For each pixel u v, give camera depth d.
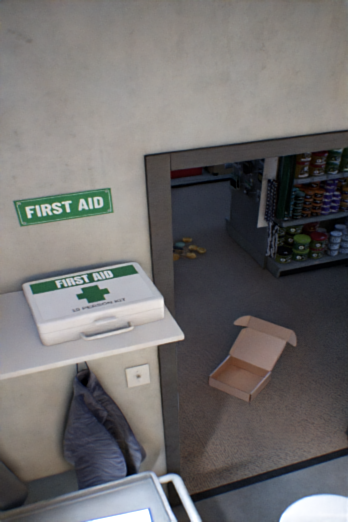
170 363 1.669
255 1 1.005
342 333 3.441
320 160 3.373
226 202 5.105
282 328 3.042
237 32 1.035
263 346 3.087
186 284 3.928
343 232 3.925
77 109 1.036
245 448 2.682
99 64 0.991
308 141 1.257
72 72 0.985
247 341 3.132
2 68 0.941
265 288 3.877
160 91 1.066
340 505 1.793
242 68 1.090
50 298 1.146
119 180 1.175
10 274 1.251
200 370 3.160
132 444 1.681
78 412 1.519
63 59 0.964
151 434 1.942
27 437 1.708
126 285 1.186
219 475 2.550
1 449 1.707
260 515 2.372
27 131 1.033
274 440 2.723
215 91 1.105
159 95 1.071
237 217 4.272
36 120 1.024
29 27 0.910
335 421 2.826
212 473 2.559
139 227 1.281
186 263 4.175
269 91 1.146
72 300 1.139
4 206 1.126
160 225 1.283
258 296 3.793
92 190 1.168
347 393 2.996
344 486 2.493
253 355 3.097
